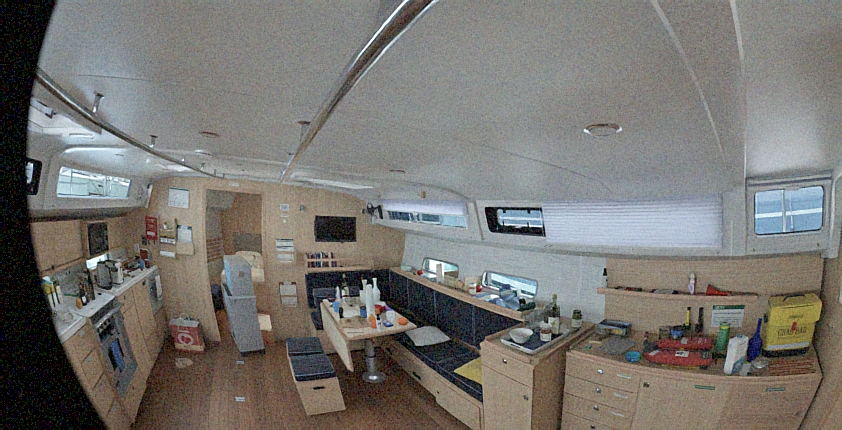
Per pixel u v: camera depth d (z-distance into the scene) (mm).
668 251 1375
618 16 275
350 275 3232
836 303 599
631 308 1716
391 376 2289
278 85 406
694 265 1472
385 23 196
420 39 330
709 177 1060
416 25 300
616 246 1541
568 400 1404
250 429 838
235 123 576
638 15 268
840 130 427
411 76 430
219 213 4090
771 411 580
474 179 1571
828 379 392
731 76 323
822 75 267
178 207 1773
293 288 2693
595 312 1929
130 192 1048
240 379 1367
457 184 1825
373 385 2058
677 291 1480
